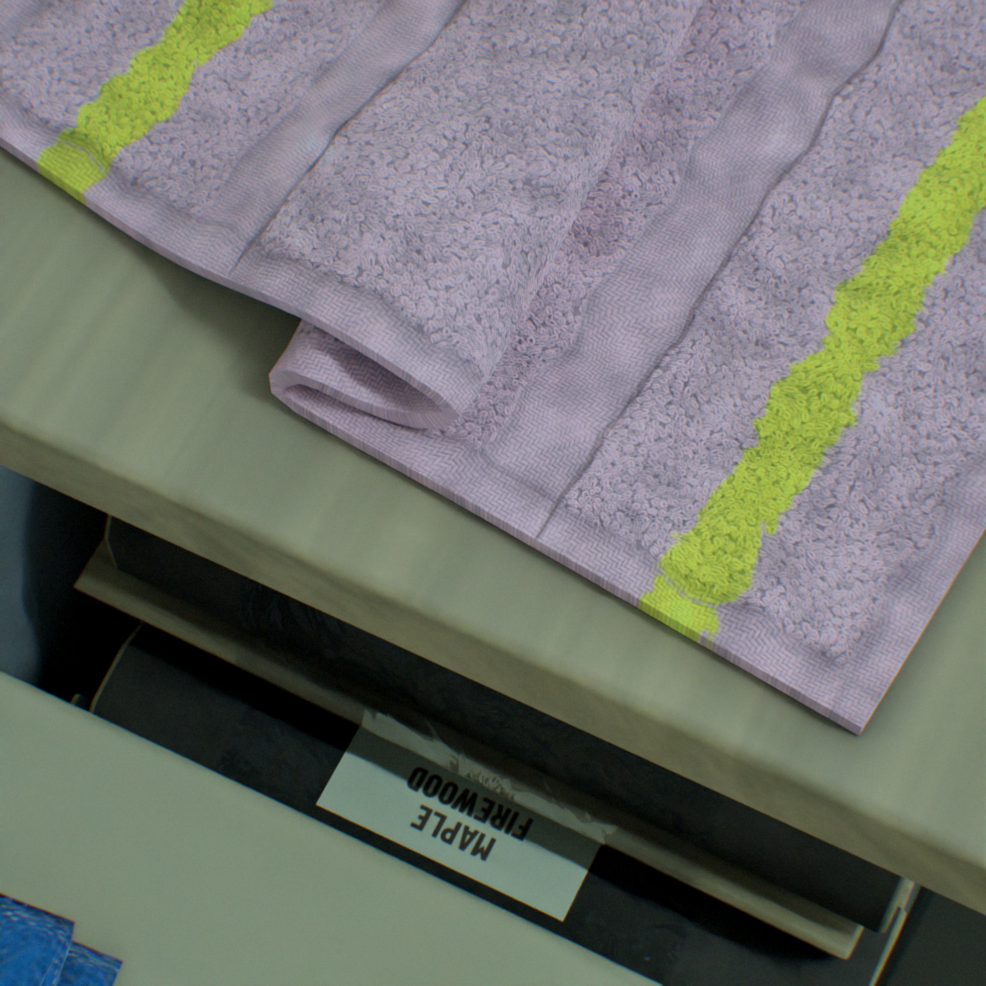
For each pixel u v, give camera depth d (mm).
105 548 1135
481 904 482
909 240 469
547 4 473
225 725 1137
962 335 460
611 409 454
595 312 463
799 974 1085
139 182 475
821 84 484
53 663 1244
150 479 454
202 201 471
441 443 452
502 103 463
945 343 459
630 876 1103
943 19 490
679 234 470
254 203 465
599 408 454
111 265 473
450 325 445
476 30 474
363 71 476
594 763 1036
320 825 489
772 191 473
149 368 463
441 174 455
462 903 482
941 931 474
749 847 1025
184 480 454
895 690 435
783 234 469
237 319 468
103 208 473
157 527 469
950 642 439
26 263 473
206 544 465
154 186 475
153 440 457
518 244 452
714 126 480
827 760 430
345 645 1061
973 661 437
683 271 466
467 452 451
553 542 443
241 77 485
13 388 462
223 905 482
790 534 443
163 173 476
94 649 1292
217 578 1073
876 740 431
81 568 1225
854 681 431
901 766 429
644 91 469
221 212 467
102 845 487
